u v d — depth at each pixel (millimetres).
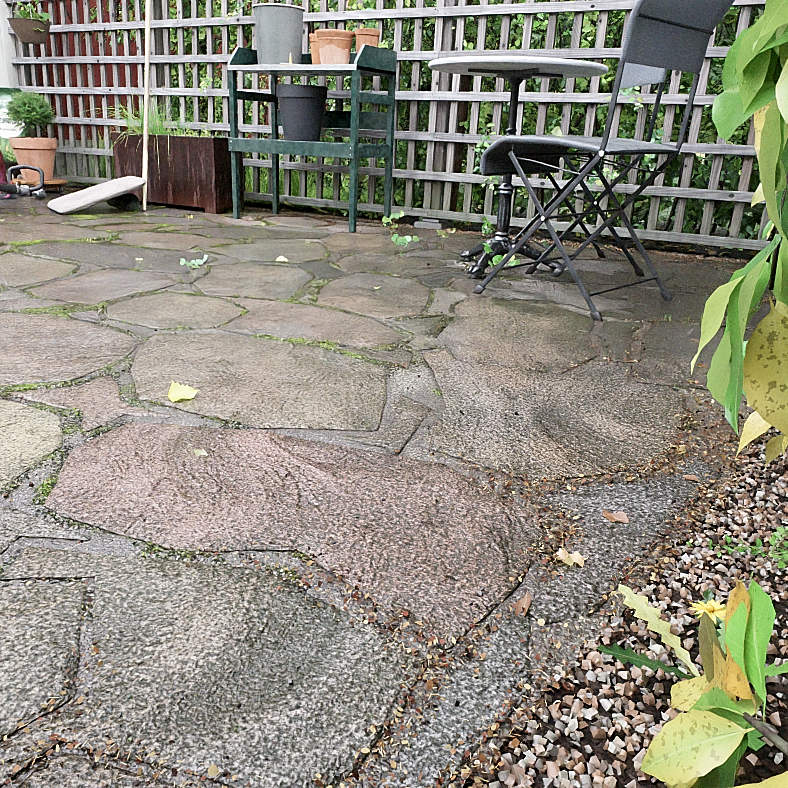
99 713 649
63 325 1858
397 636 770
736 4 3097
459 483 1104
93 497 1020
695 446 1282
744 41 368
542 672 726
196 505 1009
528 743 645
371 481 1099
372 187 4180
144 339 1775
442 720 658
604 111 3516
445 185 3960
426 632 771
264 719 650
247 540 929
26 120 5059
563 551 924
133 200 4177
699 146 3294
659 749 403
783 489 1136
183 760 605
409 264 2917
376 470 1136
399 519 994
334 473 1120
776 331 381
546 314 2183
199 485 1066
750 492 1123
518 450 1228
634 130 3569
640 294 2521
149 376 1513
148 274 2512
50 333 1784
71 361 1581
